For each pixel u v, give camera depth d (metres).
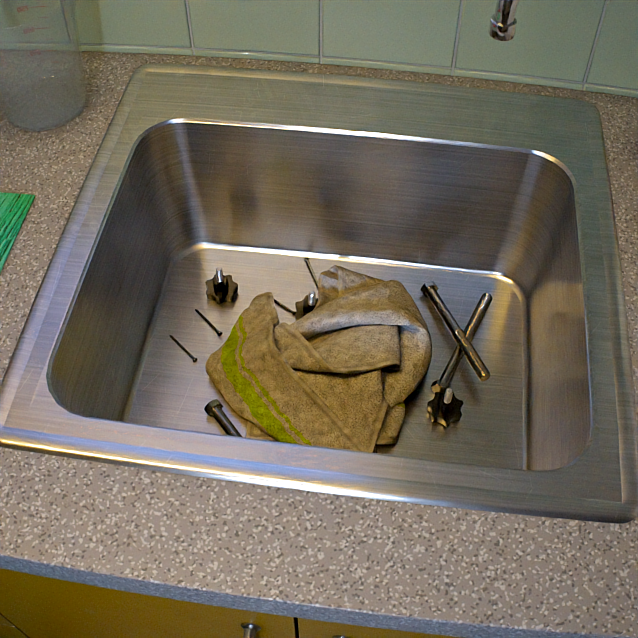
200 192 0.963
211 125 0.882
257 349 0.870
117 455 0.645
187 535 0.610
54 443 0.652
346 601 0.579
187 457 0.644
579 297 0.748
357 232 0.978
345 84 0.912
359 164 0.896
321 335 0.902
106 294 0.815
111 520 0.617
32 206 0.813
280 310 0.968
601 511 0.609
